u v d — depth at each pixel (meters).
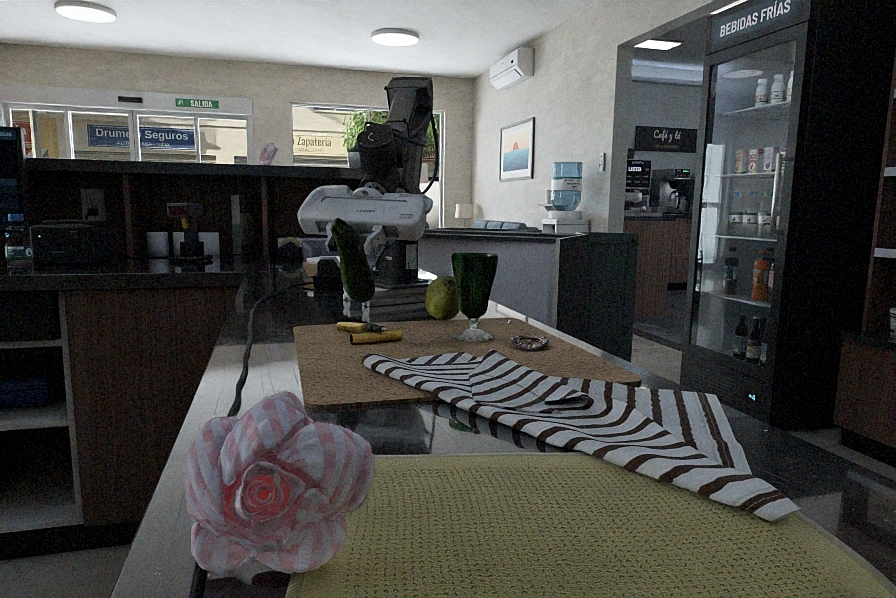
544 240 2.339
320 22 5.935
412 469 0.428
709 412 0.558
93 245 1.811
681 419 0.538
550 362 0.722
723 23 2.856
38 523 1.648
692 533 0.350
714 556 0.326
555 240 2.321
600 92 5.192
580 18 5.488
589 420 0.526
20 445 2.006
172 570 0.311
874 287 2.491
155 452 1.685
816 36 2.426
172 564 0.316
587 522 0.360
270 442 0.299
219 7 5.524
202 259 1.932
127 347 1.624
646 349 4.300
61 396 1.832
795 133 2.481
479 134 8.256
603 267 3.115
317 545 0.302
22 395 1.720
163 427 1.681
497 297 2.479
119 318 1.608
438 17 5.723
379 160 0.950
